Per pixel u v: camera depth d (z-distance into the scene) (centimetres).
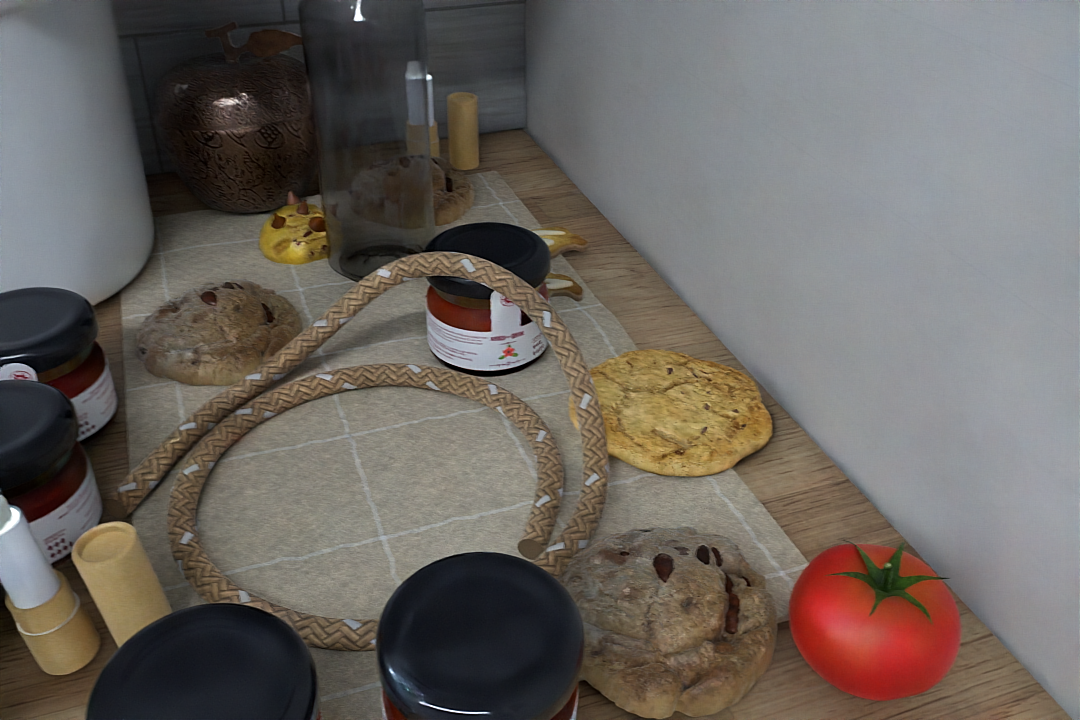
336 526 44.5
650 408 49.7
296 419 50.8
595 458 46.3
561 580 40.6
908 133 40.4
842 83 43.8
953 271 39.4
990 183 36.7
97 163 55.8
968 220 38.1
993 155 36.4
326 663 38.4
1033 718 37.2
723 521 45.1
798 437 50.6
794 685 38.3
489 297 50.8
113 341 57.2
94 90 54.4
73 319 47.4
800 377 51.3
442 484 46.8
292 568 42.4
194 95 63.8
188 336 53.1
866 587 36.4
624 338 57.2
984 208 37.2
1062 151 33.5
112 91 56.0
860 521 45.7
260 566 42.4
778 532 44.5
